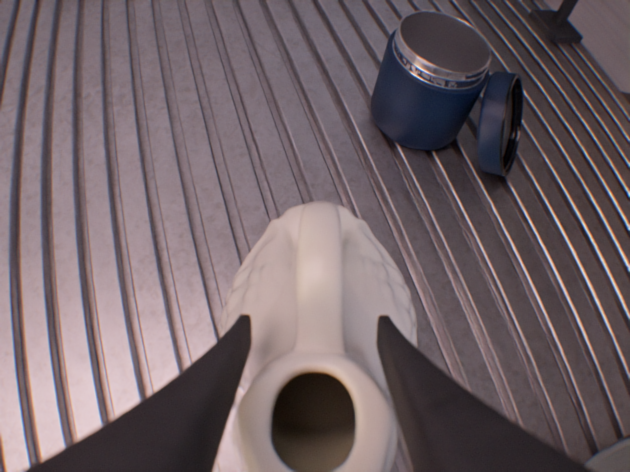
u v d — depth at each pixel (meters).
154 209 0.362
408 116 0.363
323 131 0.401
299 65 0.437
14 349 0.286
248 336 0.130
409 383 0.090
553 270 0.361
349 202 0.378
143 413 0.074
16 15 0.469
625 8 0.788
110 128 0.396
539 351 0.325
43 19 0.449
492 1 0.541
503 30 0.510
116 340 0.300
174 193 0.357
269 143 0.388
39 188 0.347
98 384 0.289
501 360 0.320
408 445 0.084
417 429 0.078
